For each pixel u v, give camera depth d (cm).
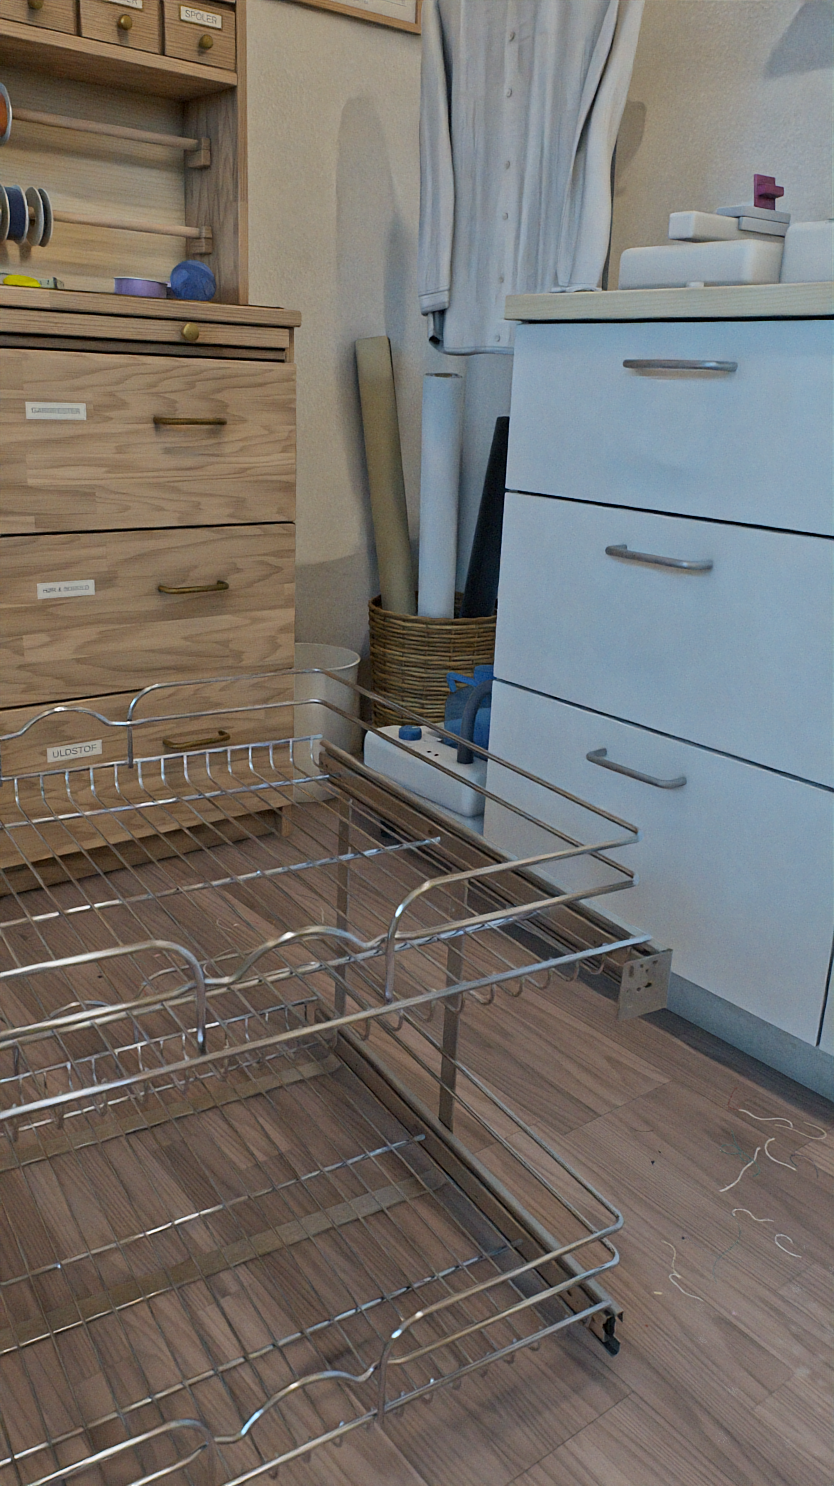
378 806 117.7
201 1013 68.5
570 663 151.1
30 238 180.5
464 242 185.4
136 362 166.8
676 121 198.1
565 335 143.0
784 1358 101.8
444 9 179.9
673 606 136.3
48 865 184.4
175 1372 97.7
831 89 176.2
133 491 171.6
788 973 131.7
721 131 191.7
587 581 146.4
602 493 142.2
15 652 167.0
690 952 142.7
